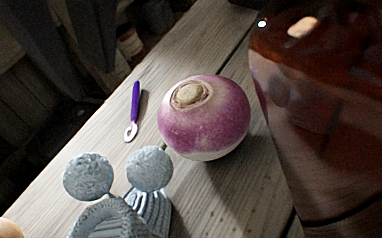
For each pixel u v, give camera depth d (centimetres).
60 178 36.2
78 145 39.3
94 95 203.3
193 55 43.3
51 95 191.6
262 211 24.1
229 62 39.0
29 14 6.6
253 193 25.4
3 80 169.8
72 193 22.7
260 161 27.3
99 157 23.5
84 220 22.2
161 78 42.5
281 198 24.2
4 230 27.4
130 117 38.0
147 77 44.1
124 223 20.5
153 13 207.0
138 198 25.7
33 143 164.2
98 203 22.5
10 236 27.4
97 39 9.6
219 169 28.4
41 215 33.2
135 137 36.1
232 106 25.1
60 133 160.7
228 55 40.3
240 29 43.3
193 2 218.3
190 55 43.6
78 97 10.5
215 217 25.3
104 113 42.0
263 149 28.0
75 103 178.5
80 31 10.0
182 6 238.8
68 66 8.9
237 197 25.7
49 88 189.9
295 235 21.9
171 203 27.9
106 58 10.5
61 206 33.0
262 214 23.9
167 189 29.1
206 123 24.6
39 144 158.9
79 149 38.7
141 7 203.5
